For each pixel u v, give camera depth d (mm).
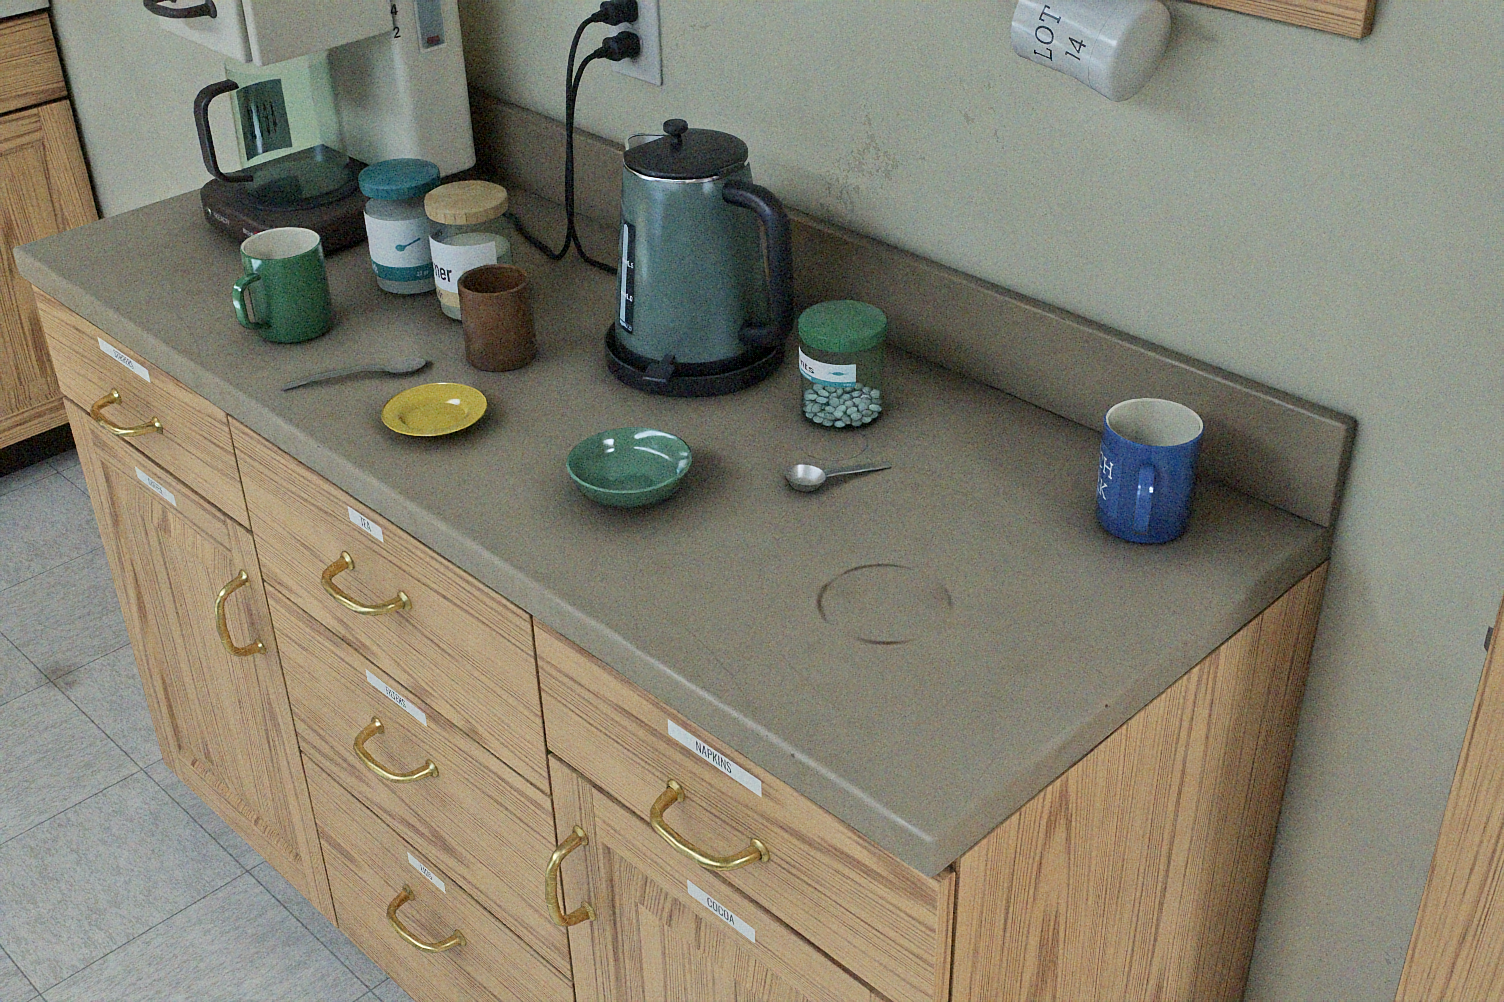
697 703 1271
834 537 1430
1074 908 1340
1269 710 1487
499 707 1546
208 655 2084
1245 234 1391
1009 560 1396
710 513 1465
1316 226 1341
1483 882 1264
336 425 1608
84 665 2785
